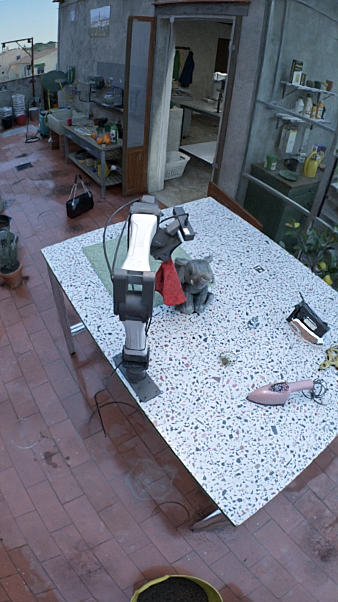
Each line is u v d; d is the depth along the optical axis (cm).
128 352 93.2
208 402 100.2
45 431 166.7
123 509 139.8
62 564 112.1
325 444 89.5
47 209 329.8
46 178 385.0
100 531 129.3
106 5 266.8
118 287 71.5
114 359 108.1
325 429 93.4
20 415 171.3
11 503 131.9
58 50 416.6
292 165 237.3
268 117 216.5
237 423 95.2
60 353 206.1
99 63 333.8
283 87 202.4
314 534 127.9
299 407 99.6
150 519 136.9
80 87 404.9
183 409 98.0
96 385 192.3
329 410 98.6
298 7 150.2
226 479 81.9
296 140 253.8
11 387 183.7
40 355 203.3
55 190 361.3
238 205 236.9
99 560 117.0
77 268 140.3
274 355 114.8
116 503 141.8
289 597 100.3
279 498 146.1
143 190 358.7
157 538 129.3
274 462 85.7
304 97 221.7
